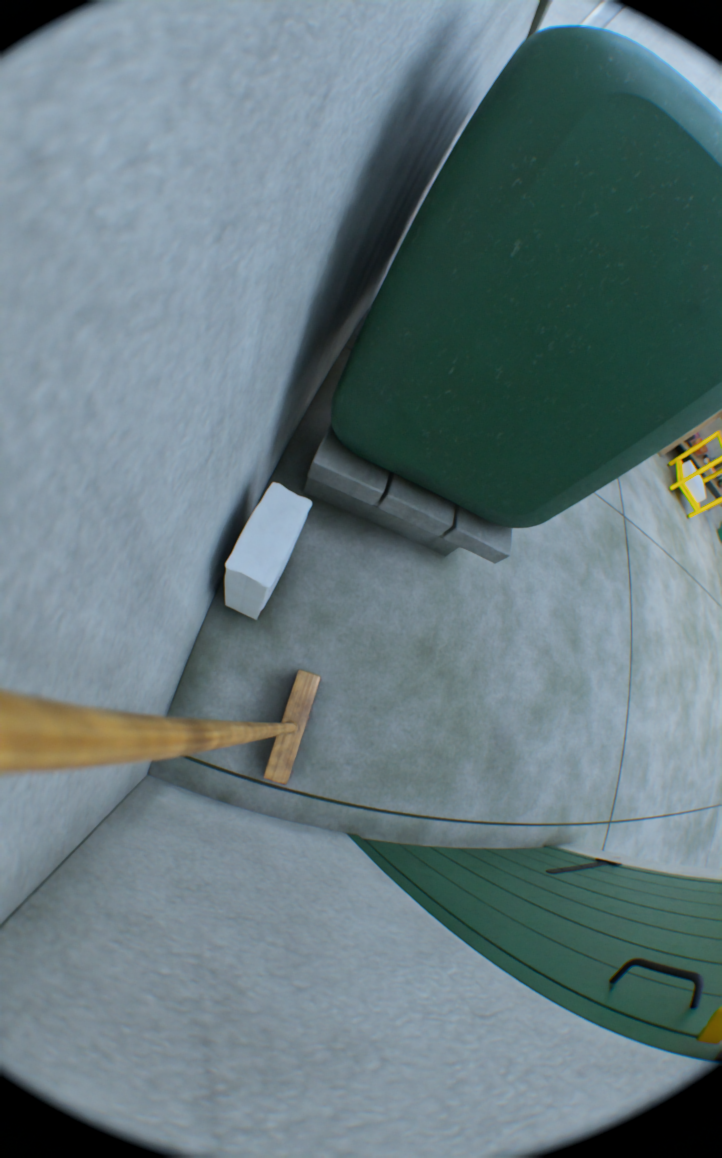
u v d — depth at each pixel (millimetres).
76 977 107
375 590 1223
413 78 189
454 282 420
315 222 331
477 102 617
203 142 100
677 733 1563
